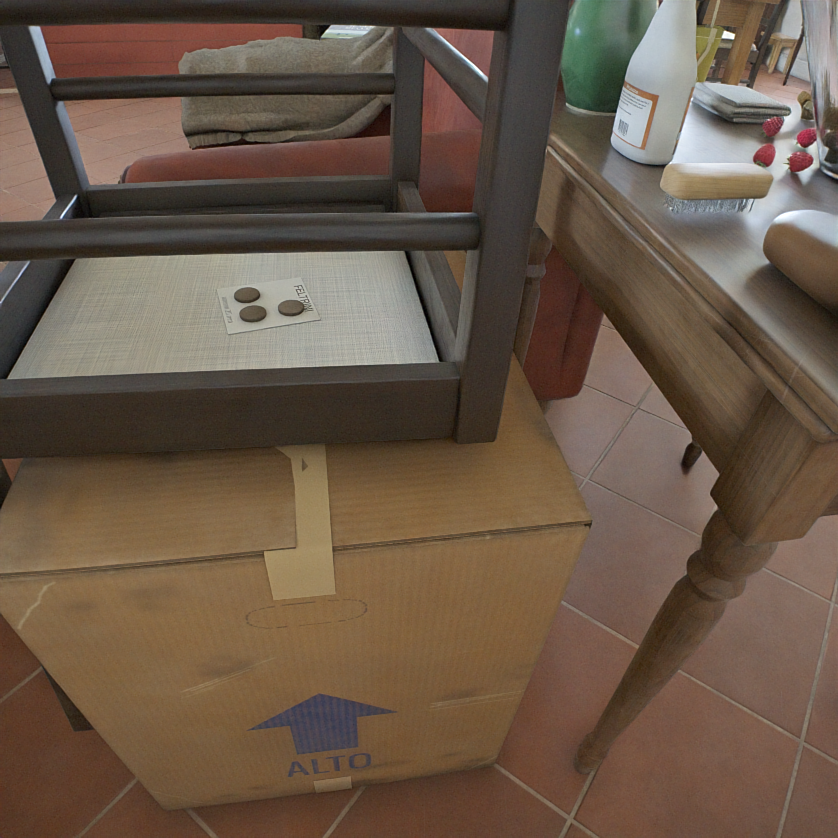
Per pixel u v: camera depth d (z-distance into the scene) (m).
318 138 1.348
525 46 0.285
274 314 0.558
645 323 0.561
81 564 0.404
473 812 0.777
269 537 0.427
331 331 0.543
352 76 0.635
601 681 0.923
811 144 0.662
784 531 0.426
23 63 0.559
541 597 0.520
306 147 0.885
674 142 0.560
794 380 0.328
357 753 0.706
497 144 0.317
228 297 0.577
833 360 0.332
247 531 0.430
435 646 0.549
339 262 0.644
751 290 0.390
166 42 3.535
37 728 0.822
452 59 0.428
